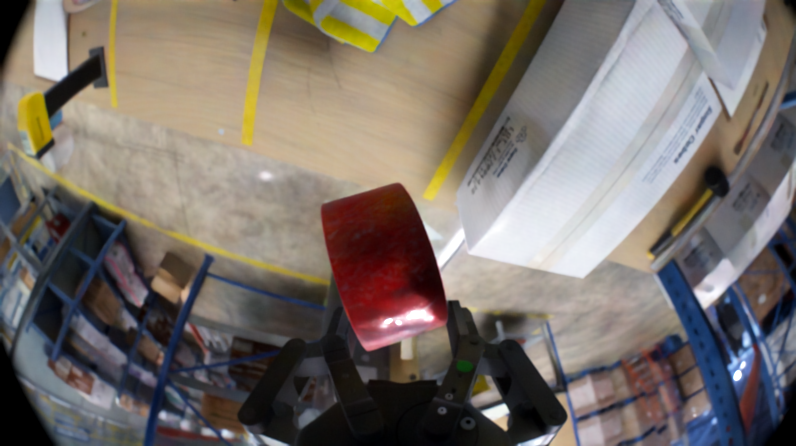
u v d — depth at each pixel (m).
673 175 0.272
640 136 0.237
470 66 0.314
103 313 1.254
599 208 0.304
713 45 0.152
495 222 0.309
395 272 0.147
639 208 0.309
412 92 0.335
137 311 2.262
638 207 0.307
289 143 0.371
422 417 0.091
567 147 0.248
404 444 0.078
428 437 0.079
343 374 0.106
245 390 2.215
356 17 0.263
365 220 0.159
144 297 1.994
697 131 0.227
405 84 0.328
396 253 0.150
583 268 0.387
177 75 0.282
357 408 0.087
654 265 0.637
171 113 0.316
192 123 0.333
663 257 0.613
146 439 0.693
